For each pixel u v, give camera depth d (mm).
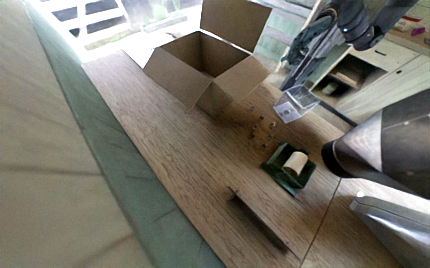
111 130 295
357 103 1261
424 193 176
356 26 327
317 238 268
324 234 272
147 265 115
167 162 335
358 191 320
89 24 1840
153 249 129
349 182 331
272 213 289
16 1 397
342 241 267
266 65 1997
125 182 180
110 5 1860
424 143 165
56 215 85
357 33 345
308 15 1343
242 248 256
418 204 310
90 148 173
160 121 395
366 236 272
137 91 454
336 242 266
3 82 126
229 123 402
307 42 342
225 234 267
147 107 420
